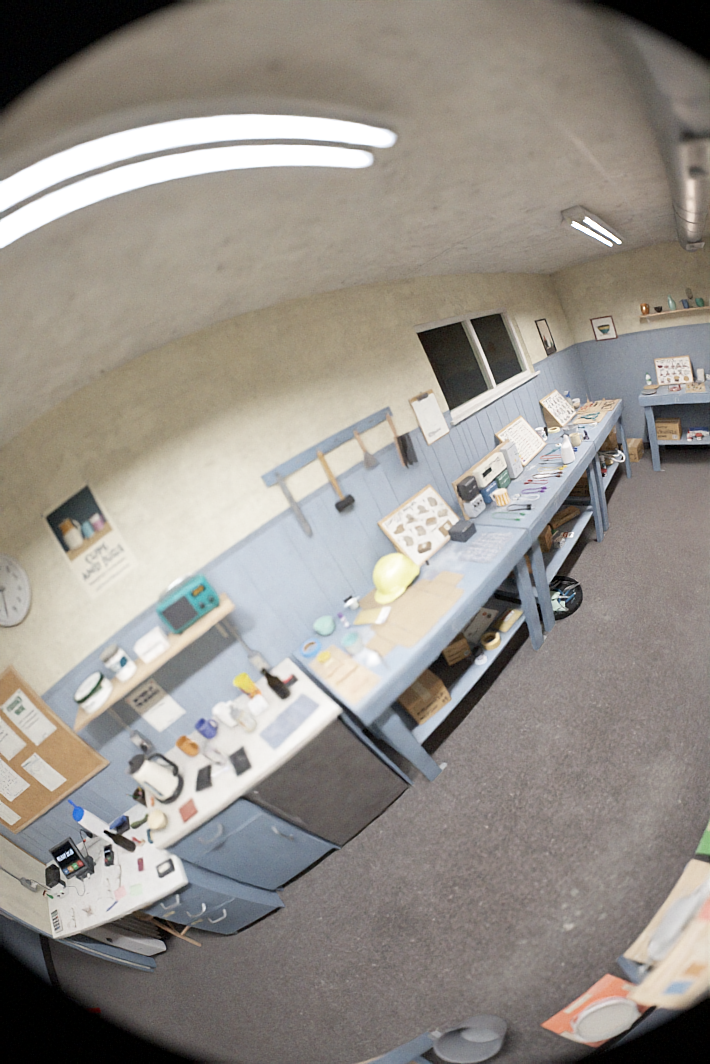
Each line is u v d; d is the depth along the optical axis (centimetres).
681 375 259.7
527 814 117.4
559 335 326.0
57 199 15.6
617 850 78.5
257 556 153.8
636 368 314.1
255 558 153.0
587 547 270.0
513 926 66.6
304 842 116.0
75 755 92.8
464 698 200.3
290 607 165.0
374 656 141.0
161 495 125.0
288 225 76.5
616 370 335.7
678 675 135.5
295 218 73.9
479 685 204.4
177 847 79.7
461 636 188.0
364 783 135.9
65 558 99.4
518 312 272.3
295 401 158.1
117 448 111.1
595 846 86.1
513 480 235.5
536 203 103.5
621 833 84.8
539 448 262.3
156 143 18.2
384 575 170.9
